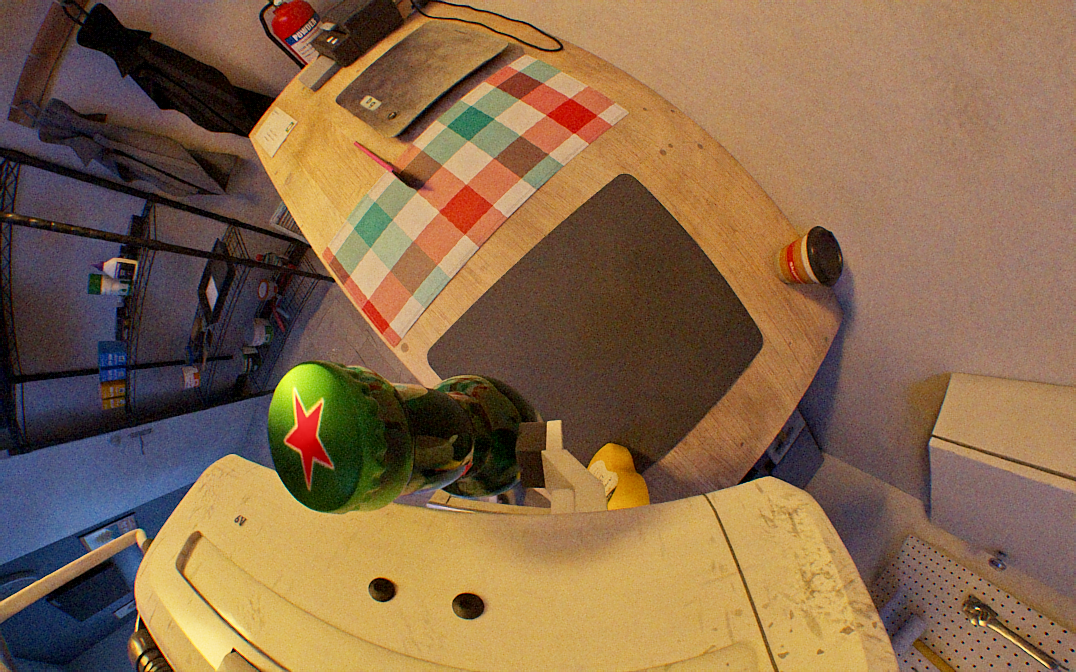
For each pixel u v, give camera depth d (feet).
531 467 0.312
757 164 1.243
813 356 1.350
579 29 1.212
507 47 1.305
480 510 1.753
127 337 0.986
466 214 1.423
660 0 0.700
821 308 1.338
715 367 1.374
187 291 2.249
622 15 0.929
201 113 0.994
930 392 0.706
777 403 1.372
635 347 1.392
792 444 2.755
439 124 1.421
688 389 1.384
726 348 1.369
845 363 1.598
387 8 1.157
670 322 1.381
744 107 0.982
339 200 1.464
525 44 1.373
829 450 2.654
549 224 1.412
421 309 1.445
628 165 1.384
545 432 0.328
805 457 2.719
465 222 1.424
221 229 2.409
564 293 1.401
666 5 0.711
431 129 1.424
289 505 0.179
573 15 1.109
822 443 2.769
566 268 1.398
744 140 1.179
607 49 1.267
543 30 1.380
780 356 1.366
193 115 0.926
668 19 0.791
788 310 1.356
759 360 1.374
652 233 1.374
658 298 1.381
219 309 2.450
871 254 0.861
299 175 1.480
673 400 1.389
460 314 1.442
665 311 1.381
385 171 1.445
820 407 2.377
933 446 0.478
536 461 0.308
